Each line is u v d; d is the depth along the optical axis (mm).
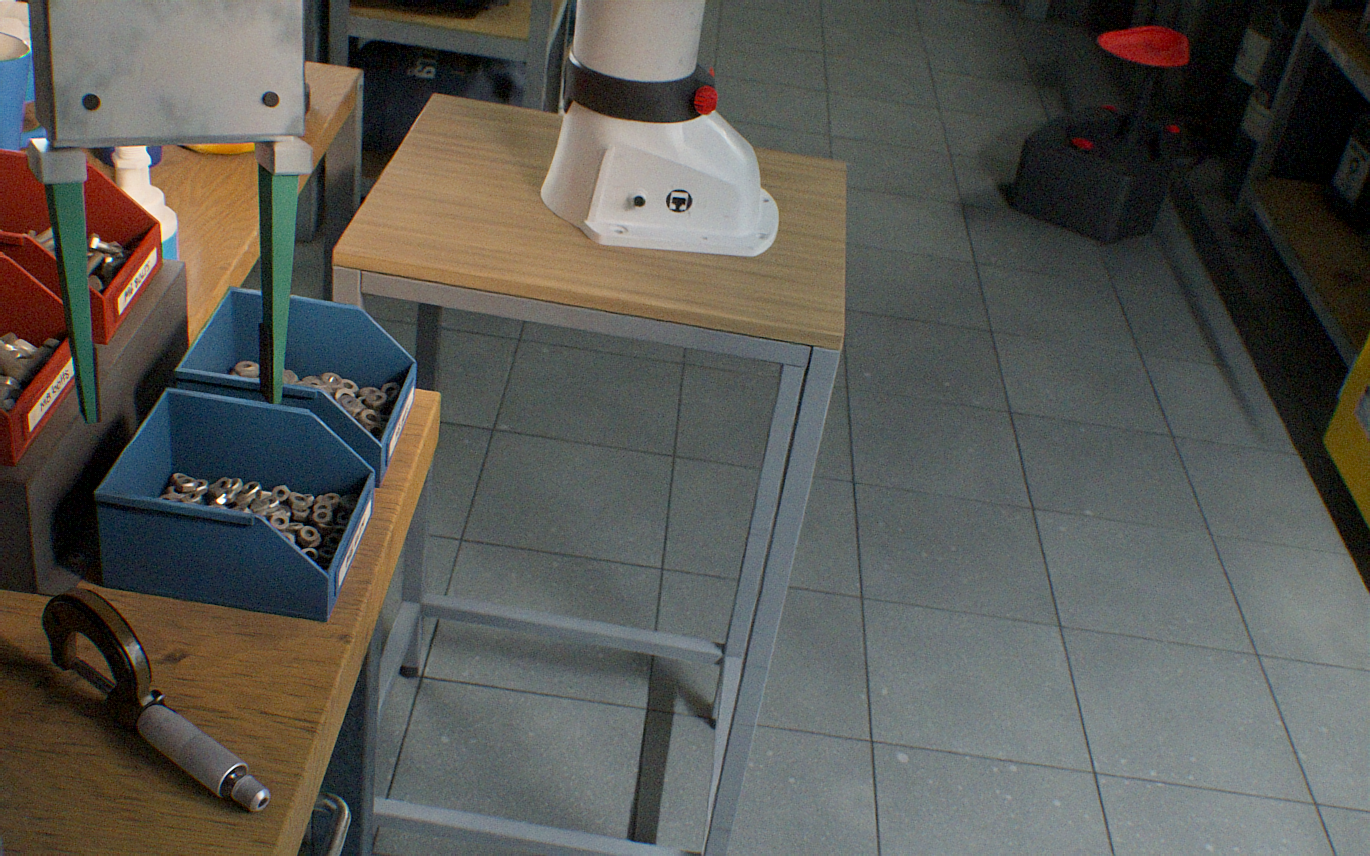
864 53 4371
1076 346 3064
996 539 2475
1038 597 2362
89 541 828
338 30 2836
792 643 2194
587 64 1349
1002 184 3707
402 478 916
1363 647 2368
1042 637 2282
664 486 2473
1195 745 2130
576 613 2185
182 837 675
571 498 2412
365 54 3035
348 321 955
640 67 1332
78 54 557
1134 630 2326
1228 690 2238
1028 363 2979
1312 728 2193
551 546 2305
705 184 1382
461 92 3002
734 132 1427
